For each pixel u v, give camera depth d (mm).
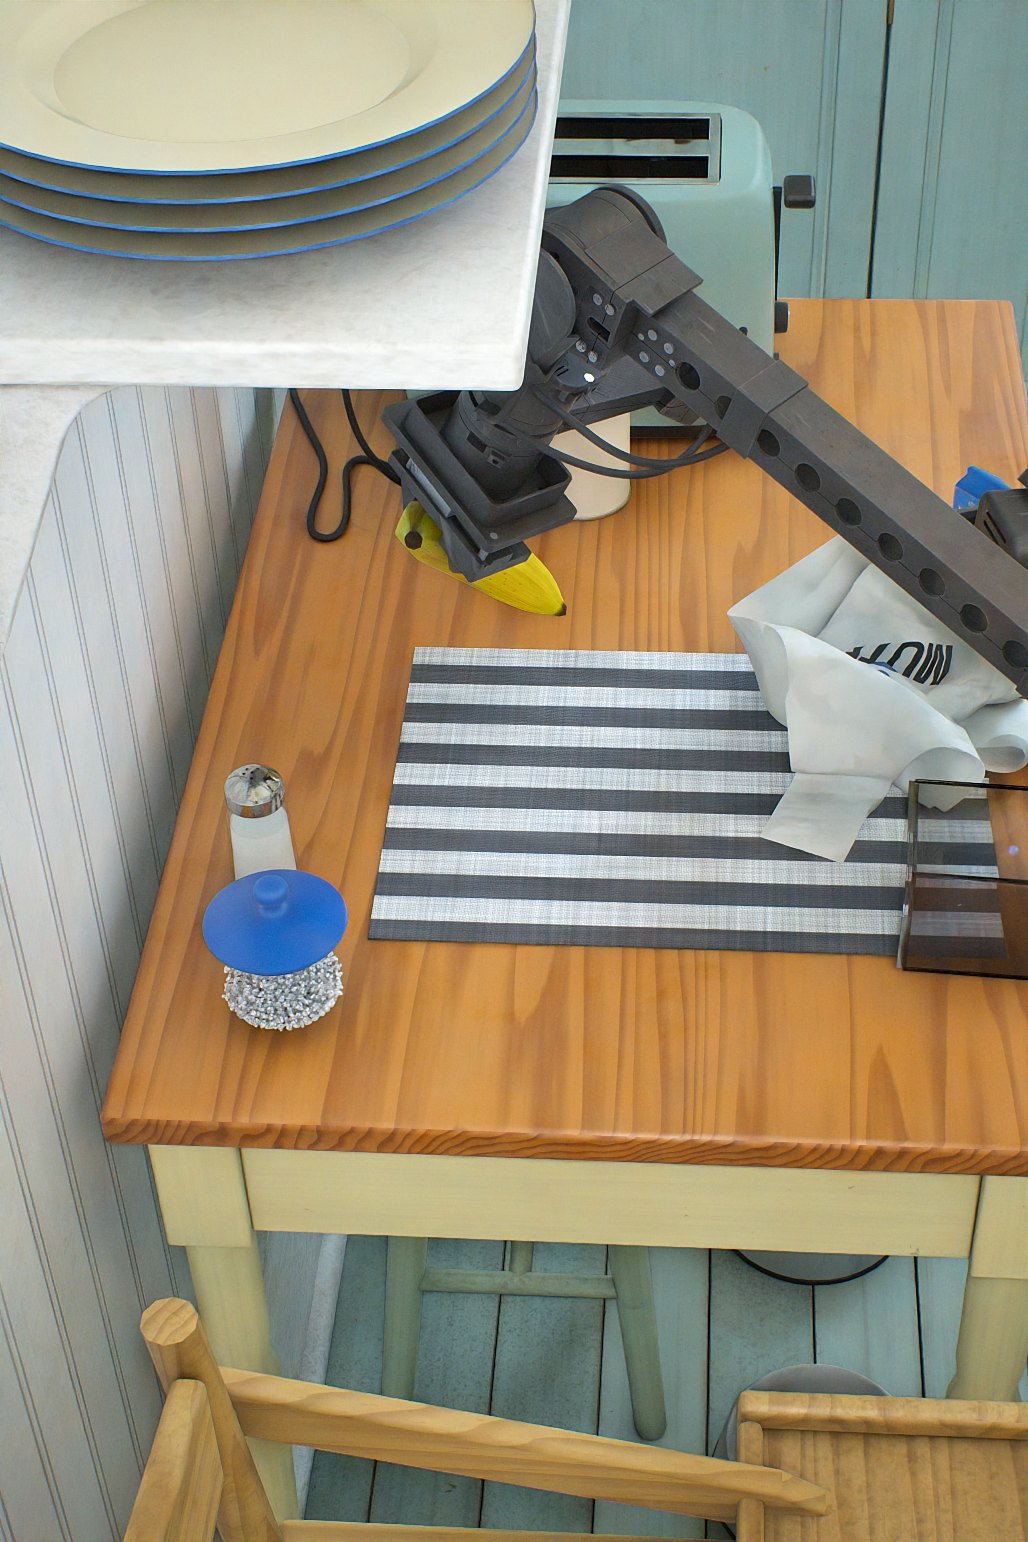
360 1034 1333
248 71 989
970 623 1186
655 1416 1977
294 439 1770
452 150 953
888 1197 1340
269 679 1565
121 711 1433
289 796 1480
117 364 917
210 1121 1291
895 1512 1089
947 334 1850
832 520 1200
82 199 935
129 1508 1506
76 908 1339
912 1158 1268
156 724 1526
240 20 1025
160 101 971
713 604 1609
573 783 1479
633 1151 1281
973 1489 1097
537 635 1590
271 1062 1319
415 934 1387
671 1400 2024
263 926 1291
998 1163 1266
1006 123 2672
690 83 2667
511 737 1513
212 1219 1387
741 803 1461
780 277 2819
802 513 1683
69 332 919
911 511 1177
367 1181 1363
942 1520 1085
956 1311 2082
